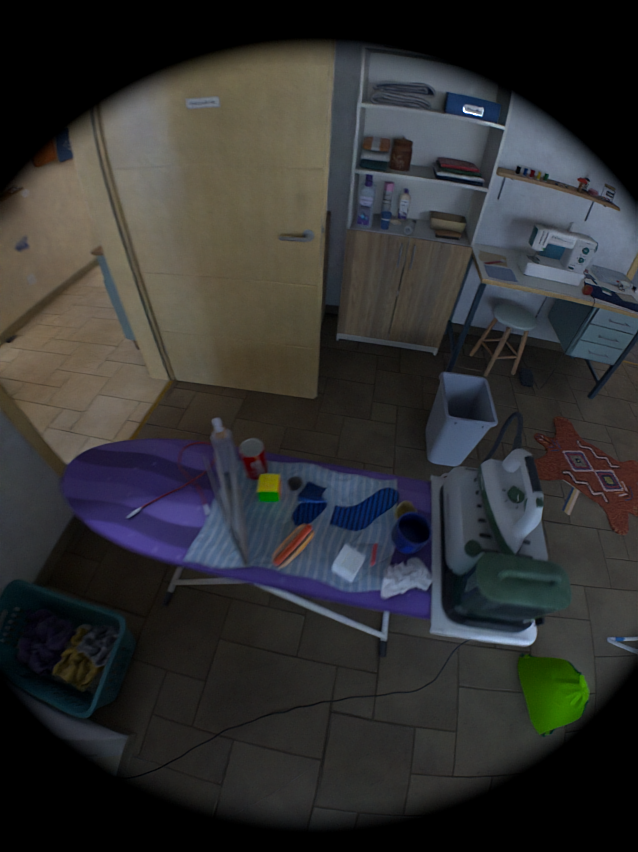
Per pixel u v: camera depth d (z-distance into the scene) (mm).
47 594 1246
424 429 2194
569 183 1891
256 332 1977
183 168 1356
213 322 1969
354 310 2513
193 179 1388
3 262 2475
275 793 1057
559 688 1058
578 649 1379
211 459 1026
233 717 1222
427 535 836
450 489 892
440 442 1861
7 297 2612
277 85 1083
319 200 1396
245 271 1700
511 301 2609
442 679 1326
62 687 1199
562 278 1980
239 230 1544
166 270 1752
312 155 1265
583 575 1604
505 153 1875
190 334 2061
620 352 2100
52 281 3059
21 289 2736
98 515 896
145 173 1383
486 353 2740
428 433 2082
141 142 1279
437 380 2500
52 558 1519
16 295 2700
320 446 2078
